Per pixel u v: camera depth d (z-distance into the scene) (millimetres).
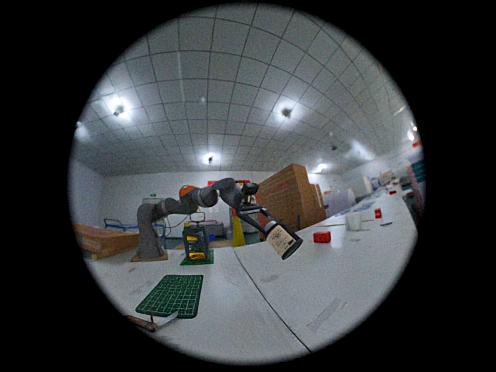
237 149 4307
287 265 444
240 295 263
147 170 4383
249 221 357
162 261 495
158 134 2570
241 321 145
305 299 184
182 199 670
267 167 6420
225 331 110
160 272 354
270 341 77
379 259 162
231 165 5623
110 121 1278
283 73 1511
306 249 581
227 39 816
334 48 690
